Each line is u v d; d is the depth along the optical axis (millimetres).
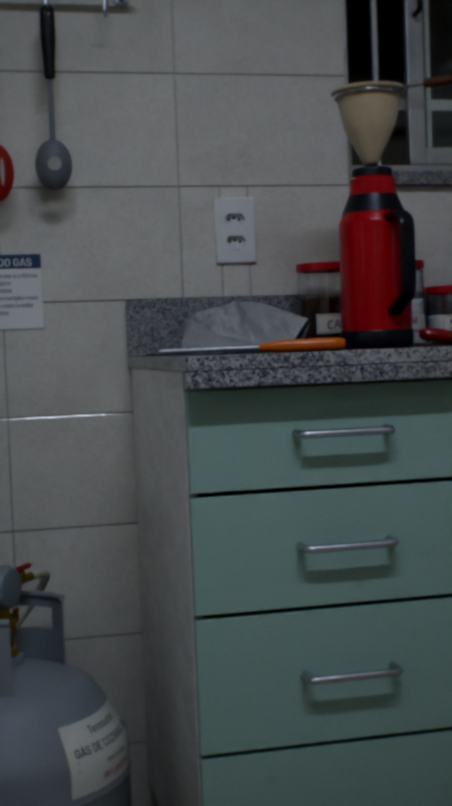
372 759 1580
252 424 1525
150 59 2013
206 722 1527
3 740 1582
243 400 1521
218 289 2056
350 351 1506
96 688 1730
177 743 1708
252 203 2056
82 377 2010
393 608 1578
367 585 1569
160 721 1873
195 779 1567
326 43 2081
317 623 1555
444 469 1586
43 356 1993
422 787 1598
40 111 1976
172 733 1752
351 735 1572
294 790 1558
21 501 1995
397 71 3368
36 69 1972
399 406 1568
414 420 1574
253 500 1529
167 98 2023
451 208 2146
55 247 1991
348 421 1553
